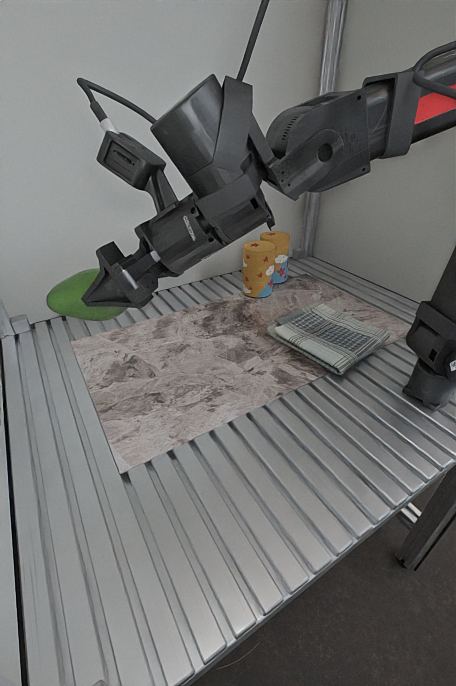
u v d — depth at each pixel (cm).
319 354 57.6
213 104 23.4
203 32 62.2
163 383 55.3
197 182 26.5
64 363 60.2
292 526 36.4
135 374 57.2
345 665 85.8
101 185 65.6
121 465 42.6
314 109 24.5
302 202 94.3
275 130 28.2
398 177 72.9
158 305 77.8
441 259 70.5
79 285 34.1
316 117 24.8
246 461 43.2
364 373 57.5
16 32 49.8
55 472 42.1
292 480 40.9
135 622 29.8
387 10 64.7
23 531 36.2
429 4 58.8
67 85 55.8
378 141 27.1
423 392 49.9
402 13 62.8
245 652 88.0
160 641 28.6
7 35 49.5
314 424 48.1
